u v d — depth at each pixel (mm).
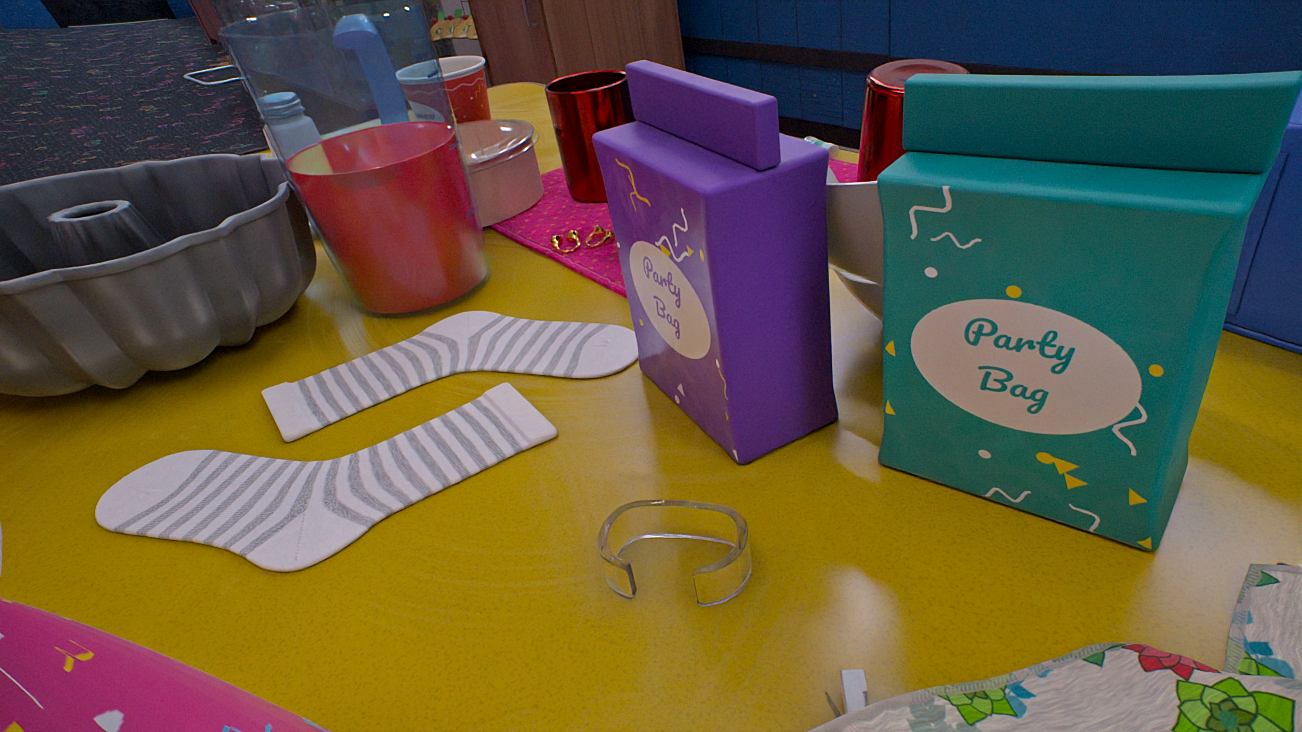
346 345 571
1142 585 315
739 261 347
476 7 3079
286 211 580
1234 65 1910
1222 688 264
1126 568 322
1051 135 291
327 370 537
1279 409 390
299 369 550
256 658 342
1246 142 260
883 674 296
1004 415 333
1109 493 325
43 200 656
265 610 365
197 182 687
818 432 418
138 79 6063
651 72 385
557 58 2802
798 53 2881
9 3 8465
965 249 306
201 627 362
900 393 360
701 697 297
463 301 608
